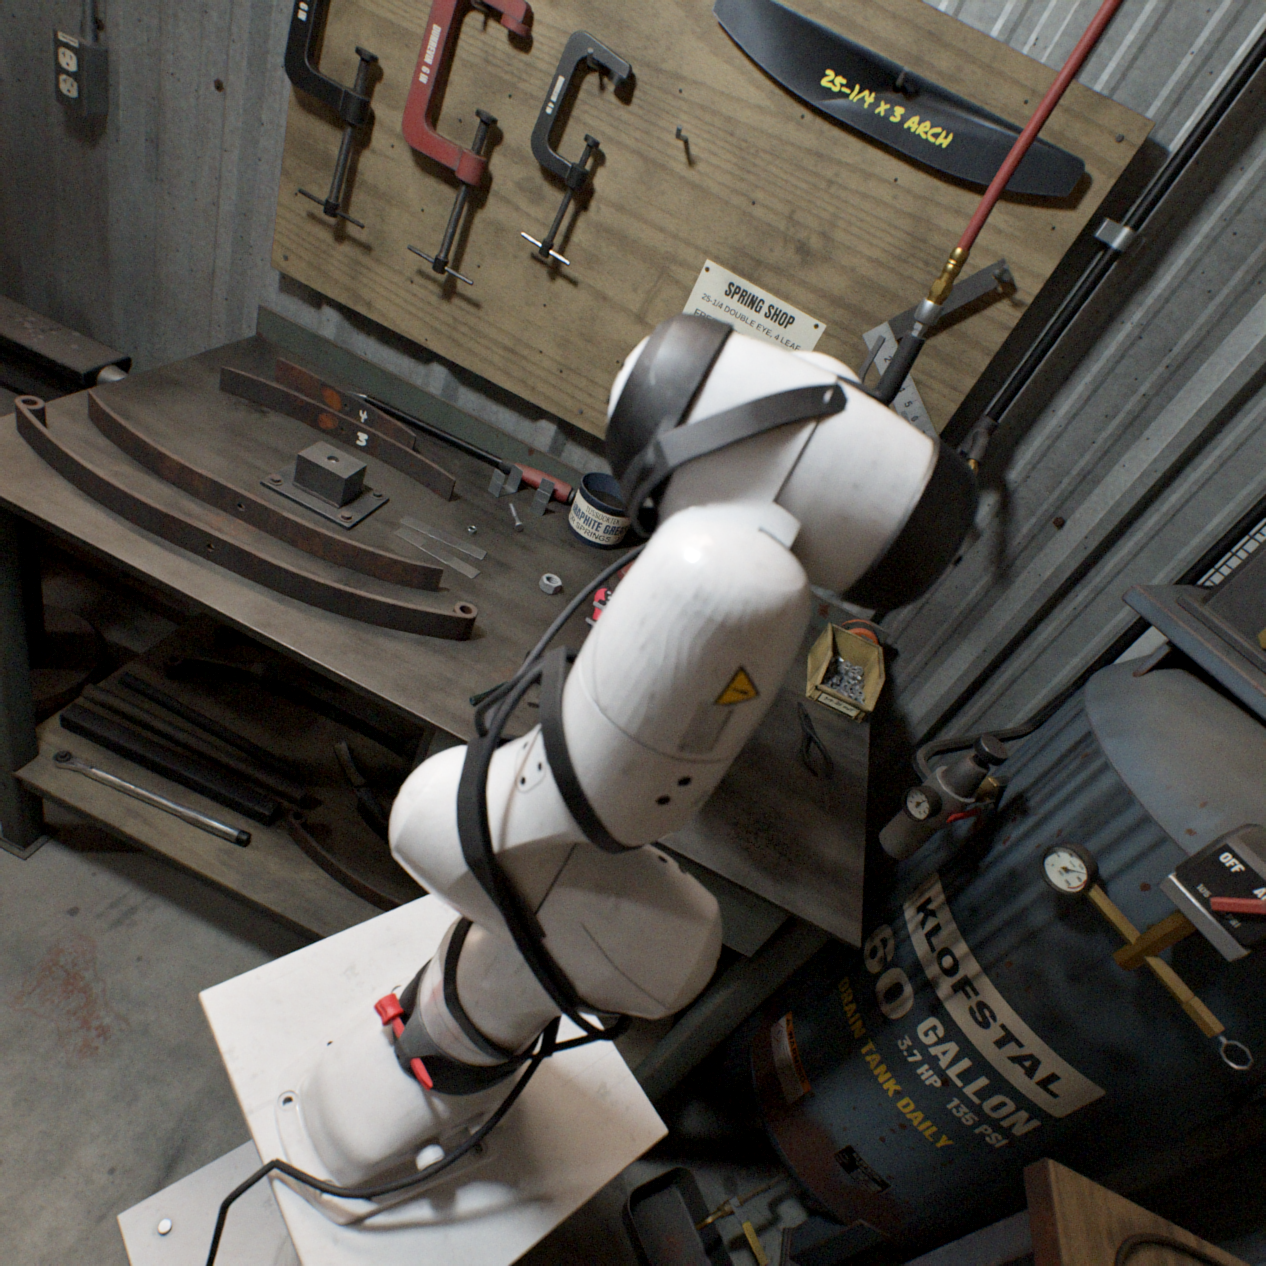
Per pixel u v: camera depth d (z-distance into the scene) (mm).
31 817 1485
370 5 1174
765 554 397
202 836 1421
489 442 1506
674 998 528
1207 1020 825
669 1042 1285
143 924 1506
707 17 1070
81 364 1348
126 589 2036
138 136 1430
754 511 418
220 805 1476
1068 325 1134
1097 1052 998
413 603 1132
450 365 1474
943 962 1142
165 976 1456
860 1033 1269
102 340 1697
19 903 1453
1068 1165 1130
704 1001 1219
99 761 1450
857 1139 1289
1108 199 1099
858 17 1027
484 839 491
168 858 1396
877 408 432
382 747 1713
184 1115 1318
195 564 1027
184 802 1454
